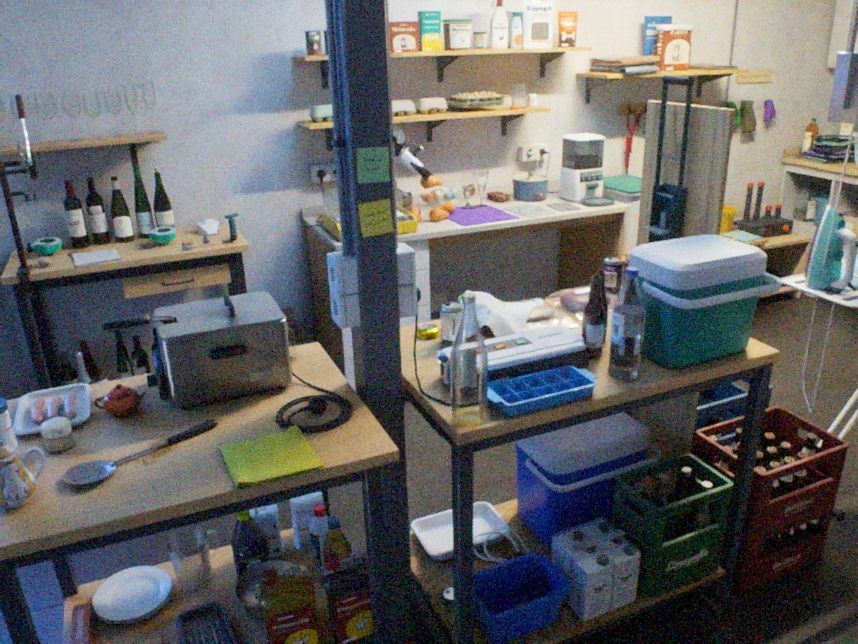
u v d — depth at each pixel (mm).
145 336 3514
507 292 4301
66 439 1542
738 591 2305
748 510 2199
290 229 3628
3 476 1322
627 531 2126
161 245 3123
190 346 1650
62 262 2923
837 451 2243
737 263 1784
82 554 2571
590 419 1750
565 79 3966
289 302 3761
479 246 4113
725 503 2101
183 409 1713
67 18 2920
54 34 2921
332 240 3193
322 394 1769
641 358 1914
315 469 1458
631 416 2623
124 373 3353
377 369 1755
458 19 3377
